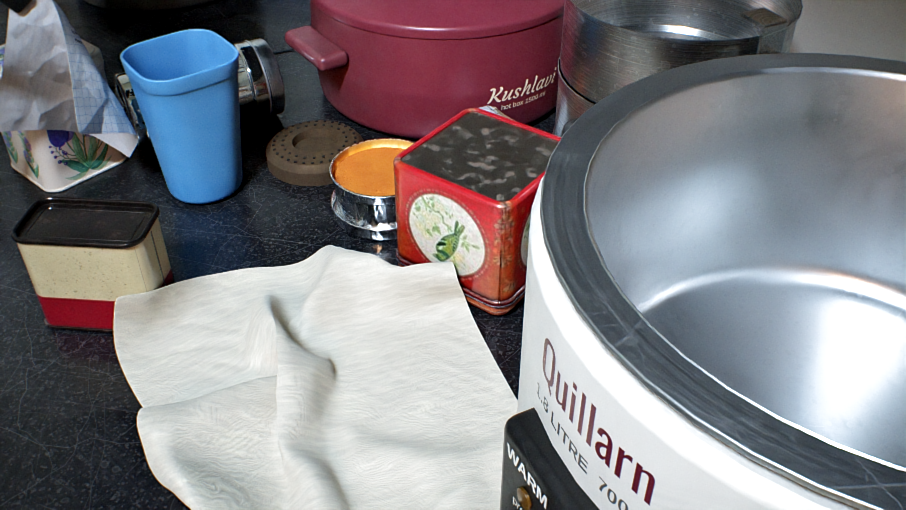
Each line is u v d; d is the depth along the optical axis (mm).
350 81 638
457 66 606
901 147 382
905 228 401
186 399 450
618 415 241
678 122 365
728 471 218
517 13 604
